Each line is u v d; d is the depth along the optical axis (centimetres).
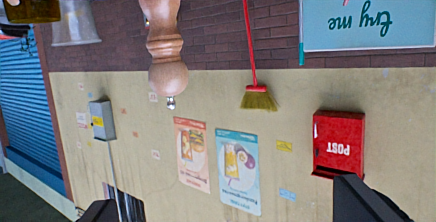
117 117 312.5
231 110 205.1
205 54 210.3
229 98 204.1
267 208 202.1
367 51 140.8
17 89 571.3
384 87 139.2
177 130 249.2
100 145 353.7
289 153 181.3
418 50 127.5
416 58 128.6
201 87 219.9
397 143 140.5
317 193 174.3
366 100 145.6
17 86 570.3
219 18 195.3
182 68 36.7
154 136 274.2
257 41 179.7
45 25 387.4
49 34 384.9
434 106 127.9
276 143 186.0
